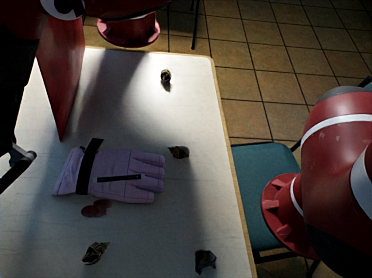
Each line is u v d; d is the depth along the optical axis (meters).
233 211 0.717
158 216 0.683
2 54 0.286
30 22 0.289
